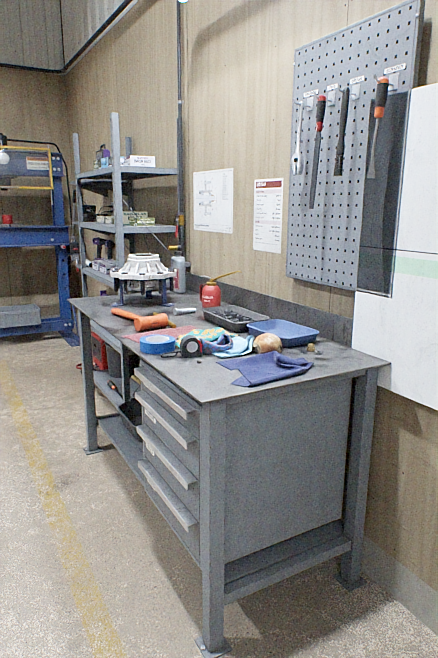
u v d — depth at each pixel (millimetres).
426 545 1567
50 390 3608
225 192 2346
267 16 1965
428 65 1365
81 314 2517
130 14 3215
